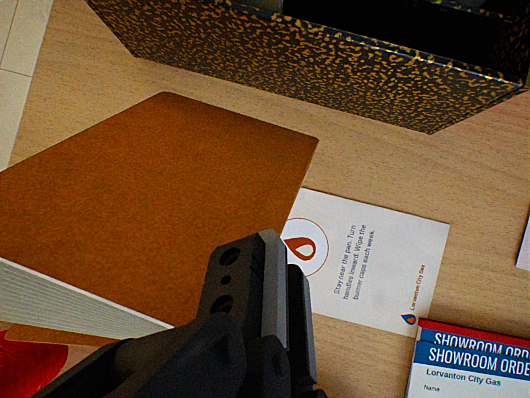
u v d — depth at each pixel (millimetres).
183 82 286
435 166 284
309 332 95
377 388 282
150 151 157
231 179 152
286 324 82
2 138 1042
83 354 284
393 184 284
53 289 99
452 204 284
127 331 101
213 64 257
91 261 102
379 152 285
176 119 189
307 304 103
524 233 283
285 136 199
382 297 282
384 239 283
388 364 283
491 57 214
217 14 184
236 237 123
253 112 286
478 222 284
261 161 170
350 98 251
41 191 122
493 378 274
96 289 95
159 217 123
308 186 285
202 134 181
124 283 98
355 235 283
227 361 51
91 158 143
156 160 152
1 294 111
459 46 234
